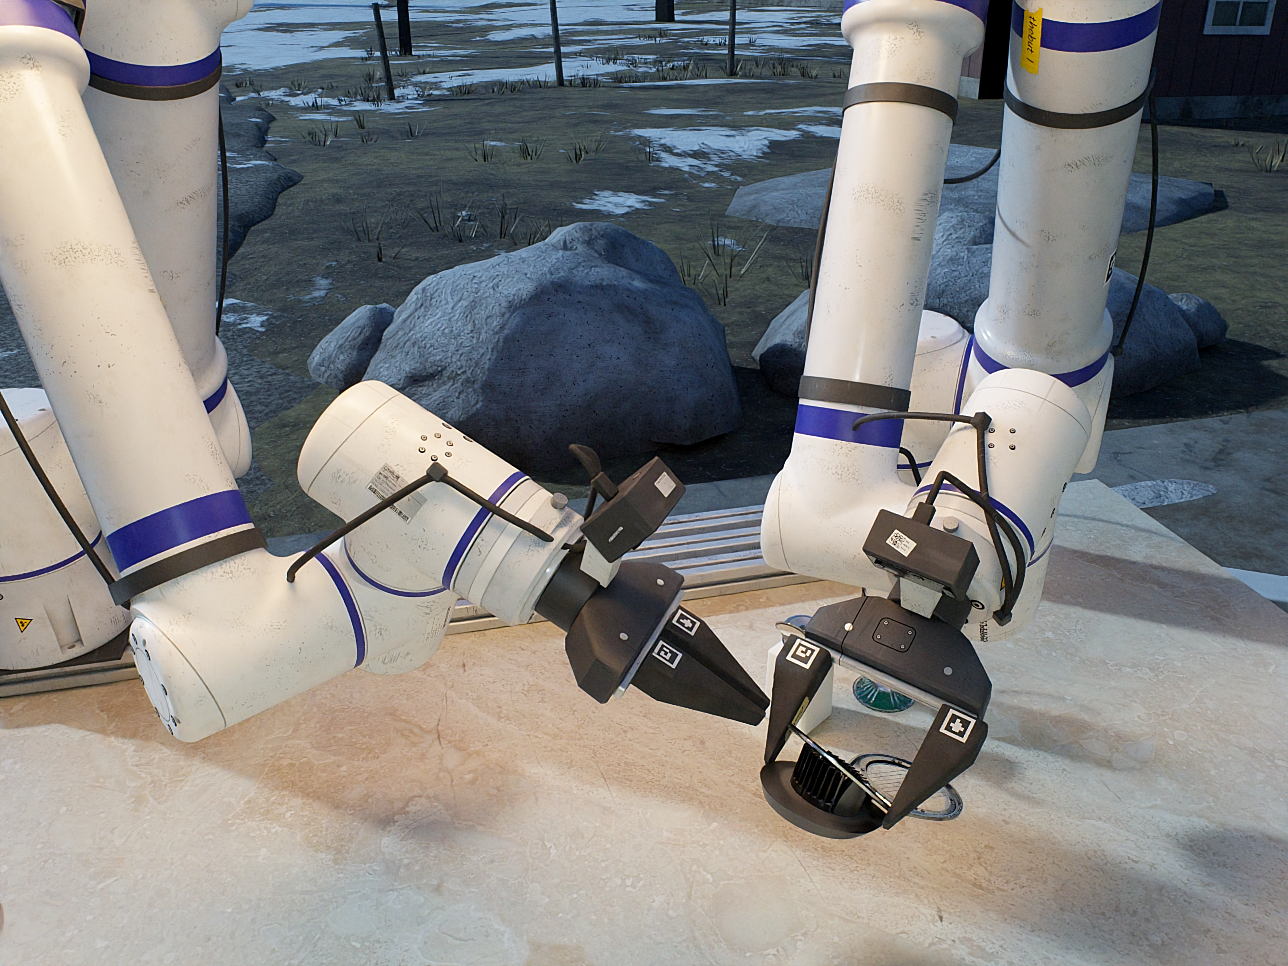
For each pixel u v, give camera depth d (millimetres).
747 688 714
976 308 4009
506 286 3639
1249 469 3455
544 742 1085
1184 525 3109
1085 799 993
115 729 1110
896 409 893
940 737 670
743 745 1076
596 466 724
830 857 935
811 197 7169
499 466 711
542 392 3517
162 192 920
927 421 1277
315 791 1022
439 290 3736
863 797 663
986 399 792
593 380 3586
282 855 945
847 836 642
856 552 888
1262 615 1272
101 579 1181
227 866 933
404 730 1106
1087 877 905
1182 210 7192
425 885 912
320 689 1172
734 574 1328
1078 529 1481
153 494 684
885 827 657
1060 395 776
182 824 981
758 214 7064
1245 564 2895
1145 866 914
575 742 1085
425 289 3767
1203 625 1255
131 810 998
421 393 3569
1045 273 1060
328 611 732
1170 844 936
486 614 1274
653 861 935
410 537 691
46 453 1086
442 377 3552
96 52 813
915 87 855
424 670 1203
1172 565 1385
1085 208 992
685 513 3236
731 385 3903
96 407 681
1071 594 1326
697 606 1317
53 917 879
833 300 893
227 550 701
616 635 676
